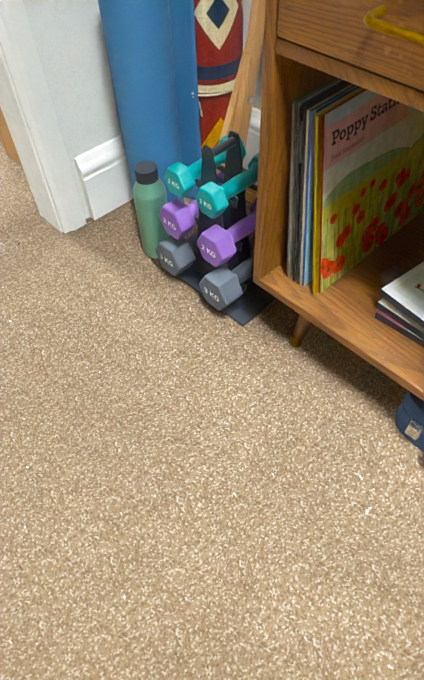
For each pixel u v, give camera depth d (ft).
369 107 2.422
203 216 3.348
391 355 2.667
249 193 3.882
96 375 3.338
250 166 3.128
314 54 1.913
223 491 2.821
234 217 3.462
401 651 2.322
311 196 2.572
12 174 4.786
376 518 2.695
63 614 2.475
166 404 3.181
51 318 3.660
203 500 2.795
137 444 3.020
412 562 2.553
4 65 3.188
